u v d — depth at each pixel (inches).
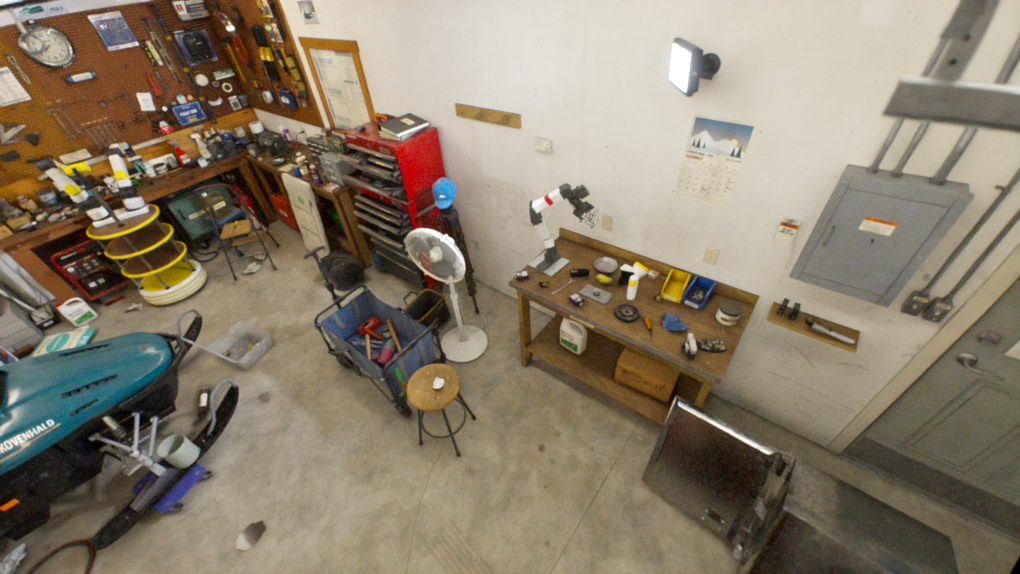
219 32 180.23
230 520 96.64
